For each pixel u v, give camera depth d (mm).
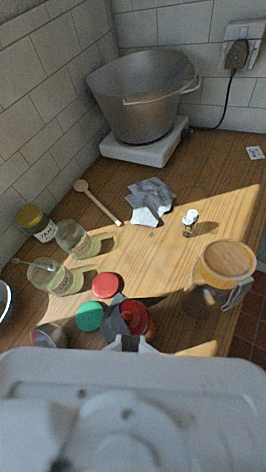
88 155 672
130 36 577
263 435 87
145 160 602
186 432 88
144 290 431
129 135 562
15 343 425
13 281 508
